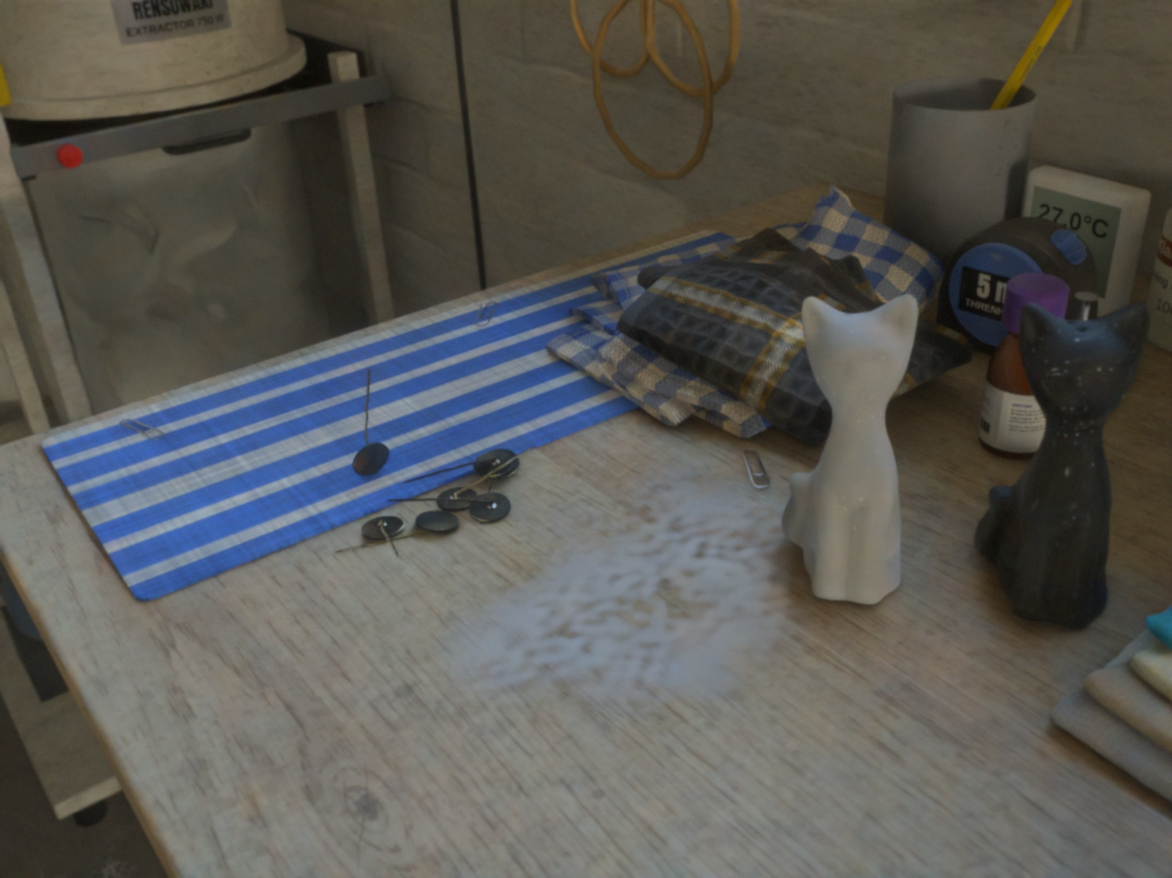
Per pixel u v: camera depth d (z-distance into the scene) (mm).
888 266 618
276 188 1384
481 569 459
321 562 468
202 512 501
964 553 451
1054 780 351
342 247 1668
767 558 455
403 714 390
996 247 562
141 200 1289
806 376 515
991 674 392
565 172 1142
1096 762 356
